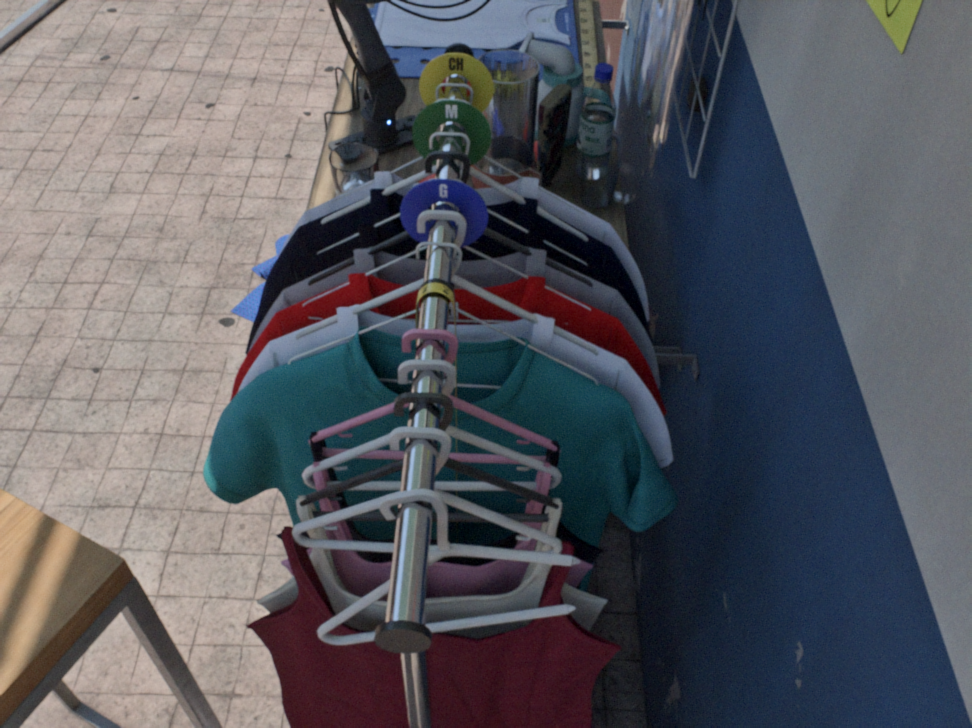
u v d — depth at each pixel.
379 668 0.966
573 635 0.888
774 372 1.021
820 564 0.861
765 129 1.087
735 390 1.180
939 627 0.633
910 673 0.674
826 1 0.897
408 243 1.039
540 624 0.876
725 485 1.212
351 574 0.947
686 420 1.465
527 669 0.964
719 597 1.223
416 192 0.837
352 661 0.966
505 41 1.936
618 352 1.047
